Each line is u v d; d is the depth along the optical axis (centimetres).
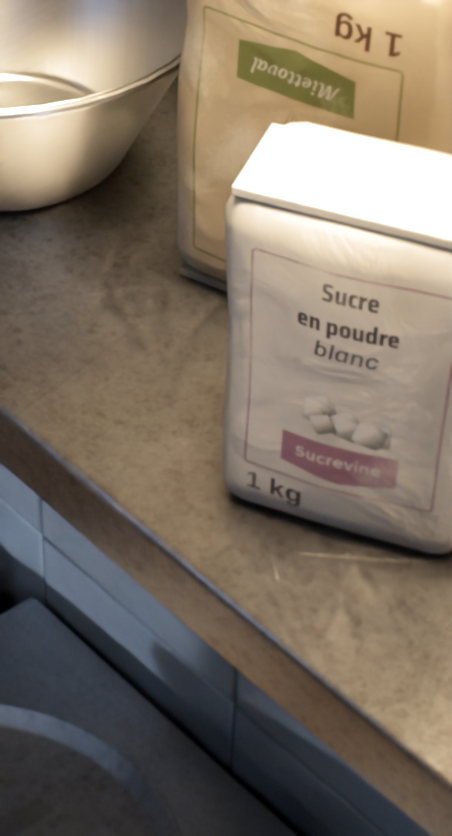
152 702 136.9
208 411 79.8
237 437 73.1
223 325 83.9
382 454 70.0
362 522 72.4
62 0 98.2
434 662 68.6
